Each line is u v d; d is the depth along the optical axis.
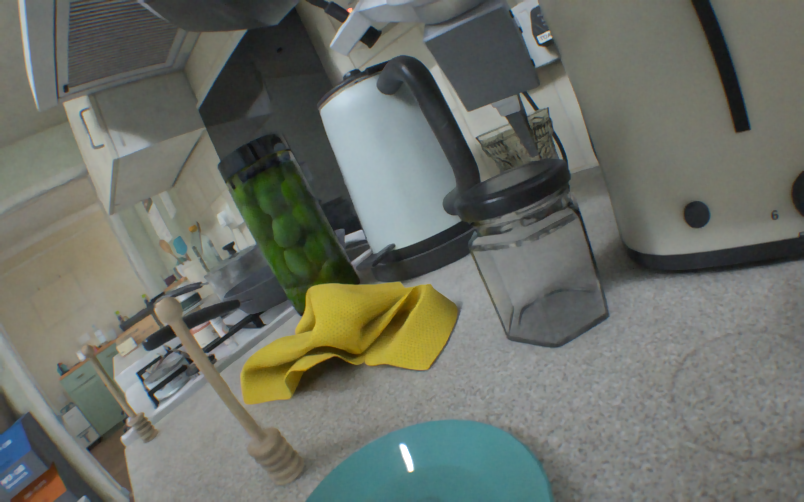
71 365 2.958
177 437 0.253
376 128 0.343
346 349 0.238
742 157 0.112
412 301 0.269
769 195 0.110
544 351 0.169
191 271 1.284
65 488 1.139
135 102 0.800
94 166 0.985
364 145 0.350
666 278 0.167
